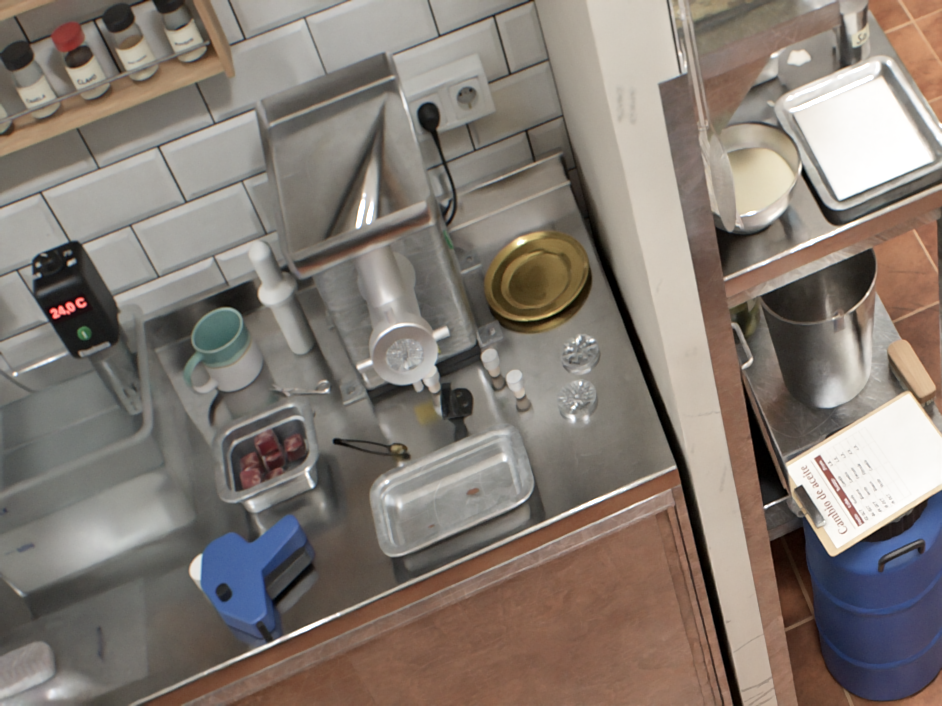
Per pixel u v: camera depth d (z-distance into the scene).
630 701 2.597
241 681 2.168
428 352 2.152
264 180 2.408
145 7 2.149
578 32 1.833
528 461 2.218
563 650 2.426
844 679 3.004
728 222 2.029
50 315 2.140
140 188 2.332
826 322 2.965
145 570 2.251
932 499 2.721
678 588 2.452
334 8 2.264
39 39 2.124
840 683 3.033
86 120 2.147
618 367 2.357
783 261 2.491
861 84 2.698
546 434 2.298
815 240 2.490
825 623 2.911
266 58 2.271
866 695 3.000
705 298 2.007
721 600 2.481
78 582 2.256
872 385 3.225
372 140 2.217
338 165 2.194
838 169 2.572
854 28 2.677
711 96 2.353
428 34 2.350
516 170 2.564
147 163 2.309
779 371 3.284
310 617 2.160
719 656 2.605
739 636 2.571
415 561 2.192
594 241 2.762
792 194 2.467
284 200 2.166
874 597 2.738
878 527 2.628
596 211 2.496
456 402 2.312
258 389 2.436
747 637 2.582
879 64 2.698
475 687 2.400
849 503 2.664
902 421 2.754
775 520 3.056
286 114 2.267
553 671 2.453
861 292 3.198
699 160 1.847
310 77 2.320
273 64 2.282
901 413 2.765
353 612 2.163
